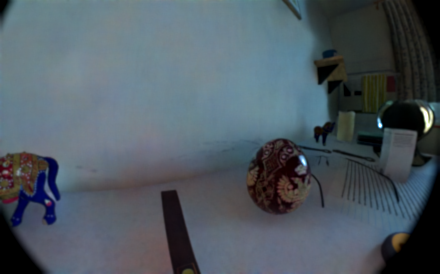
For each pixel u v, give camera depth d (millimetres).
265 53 317
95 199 103
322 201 107
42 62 87
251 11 286
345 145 357
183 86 199
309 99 542
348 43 1114
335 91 1227
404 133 95
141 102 166
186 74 201
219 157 246
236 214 114
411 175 89
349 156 247
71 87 113
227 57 245
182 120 201
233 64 254
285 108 388
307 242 67
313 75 589
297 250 62
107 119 142
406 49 491
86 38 116
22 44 65
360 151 272
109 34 132
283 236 79
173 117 193
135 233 77
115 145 148
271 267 53
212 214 114
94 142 132
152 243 72
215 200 139
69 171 111
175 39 186
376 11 704
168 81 186
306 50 530
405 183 81
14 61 62
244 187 168
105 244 58
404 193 67
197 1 200
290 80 407
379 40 772
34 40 75
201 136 221
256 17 297
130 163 159
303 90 487
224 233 89
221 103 242
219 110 240
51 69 95
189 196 144
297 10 447
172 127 193
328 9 1112
